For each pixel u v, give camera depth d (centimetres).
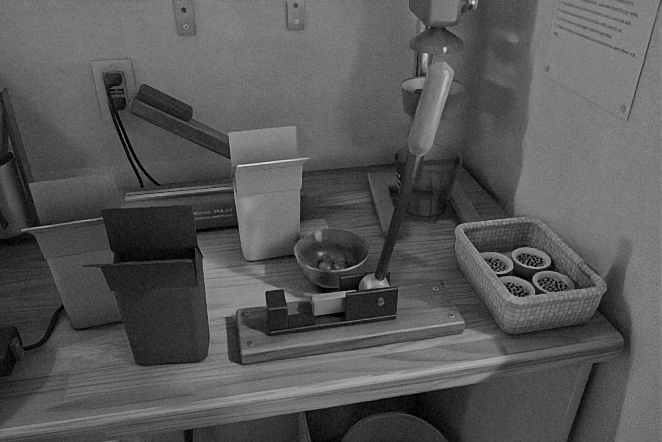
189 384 67.7
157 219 62.8
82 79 100.9
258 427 133.2
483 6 108.2
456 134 121.9
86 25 96.6
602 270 80.8
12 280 85.7
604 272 80.4
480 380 72.3
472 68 114.9
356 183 114.1
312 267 79.3
